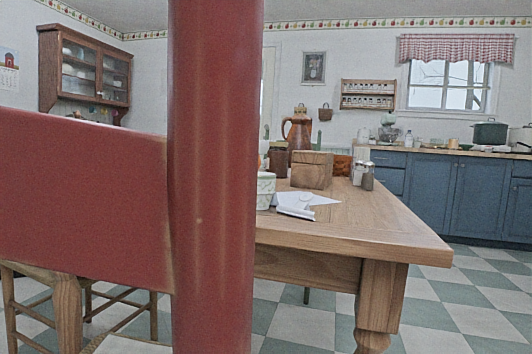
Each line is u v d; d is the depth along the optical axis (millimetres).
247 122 77
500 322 1419
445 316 1473
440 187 2610
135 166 87
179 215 81
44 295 1468
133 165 87
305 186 842
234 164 77
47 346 1110
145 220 89
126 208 89
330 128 3409
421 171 2644
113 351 512
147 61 3994
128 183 88
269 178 535
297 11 3166
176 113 75
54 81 2874
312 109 3444
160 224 88
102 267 93
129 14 3429
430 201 2645
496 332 1336
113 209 90
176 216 81
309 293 1561
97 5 3188
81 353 534
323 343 1247
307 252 504
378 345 465
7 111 94
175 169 78
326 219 505
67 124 90
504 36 2754
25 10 2731
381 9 2958
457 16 2923
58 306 661
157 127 4045
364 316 464
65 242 95
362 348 481
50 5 2976
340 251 414
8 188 97
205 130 73
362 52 3227
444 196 2607
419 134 3146
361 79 3249
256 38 75
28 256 99
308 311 1497
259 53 77
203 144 74
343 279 491
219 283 83
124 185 89
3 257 101
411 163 2659
